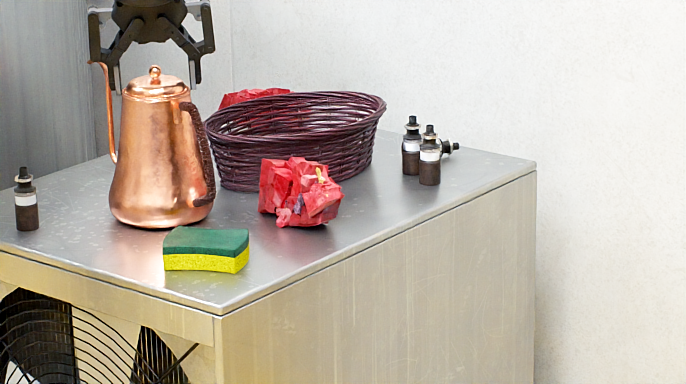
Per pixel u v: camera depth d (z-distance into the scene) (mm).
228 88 2808
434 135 2211
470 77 2517
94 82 2993
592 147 2423
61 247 2044
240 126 2479
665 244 2393
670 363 2439
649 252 2412
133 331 2054
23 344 2257
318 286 1995
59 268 2016
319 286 1997
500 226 2270
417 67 2569
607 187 2426
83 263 1995
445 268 2190
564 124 2441
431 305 2181
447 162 2311
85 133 2582
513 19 2447
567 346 2538
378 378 2122
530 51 2443
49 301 2199
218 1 2772
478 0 2474
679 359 2428
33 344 2087
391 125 2627
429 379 2209
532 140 2481
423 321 2174
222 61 2801
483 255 2252
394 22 2573
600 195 2436
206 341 1897
